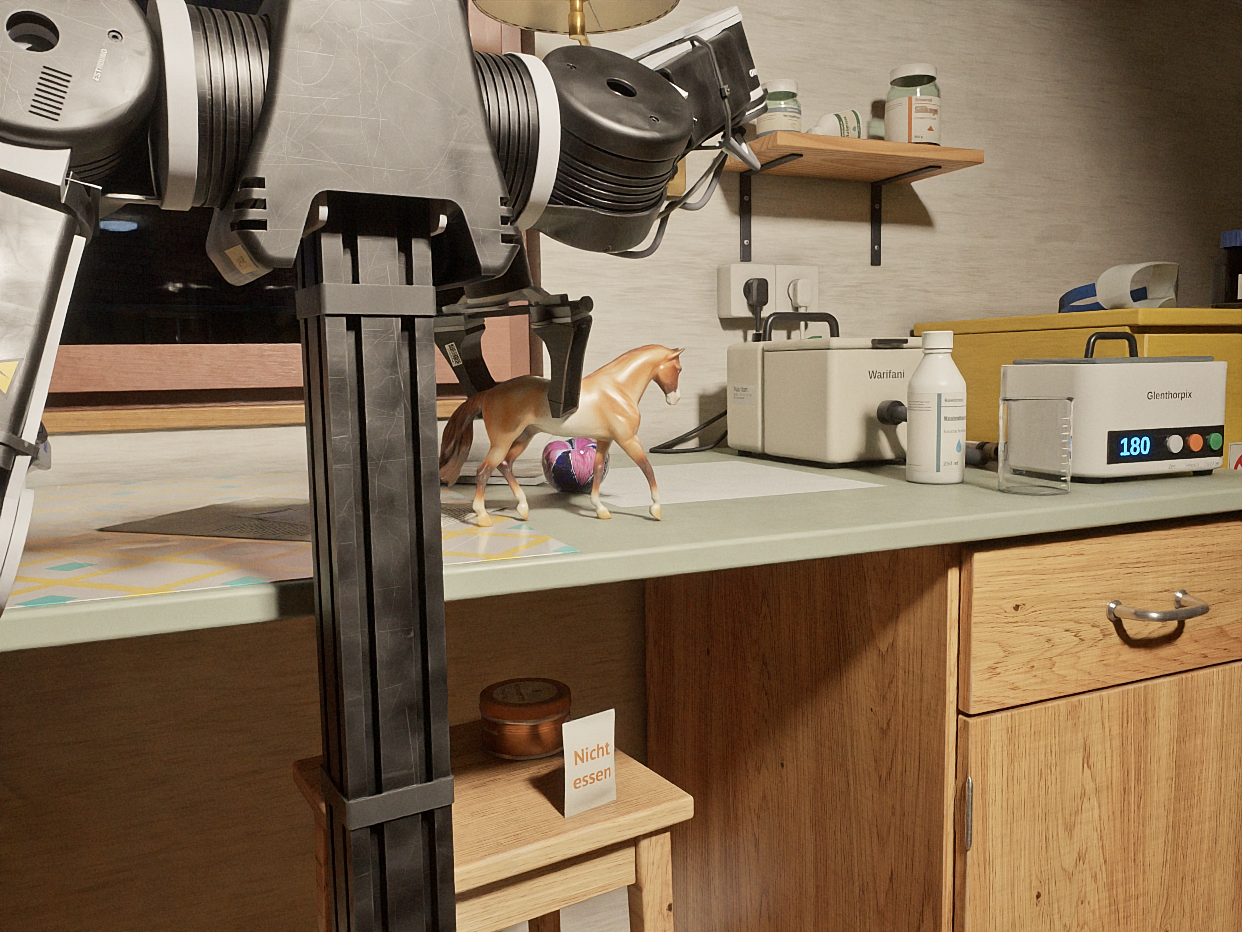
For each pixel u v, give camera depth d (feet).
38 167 1.367
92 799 4.069
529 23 3.793
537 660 4.829
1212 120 6.447
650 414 4.961
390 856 1.807
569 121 1.821
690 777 4.583
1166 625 3.202
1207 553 3.253
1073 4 5.867
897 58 5.383
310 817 4.443
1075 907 3.144
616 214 1.944
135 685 4.097
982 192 5.711
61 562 2.258
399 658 1.785
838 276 5.352
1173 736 3.266
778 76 5.089
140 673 4.100
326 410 1.703
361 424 1.742
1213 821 3.393
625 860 3.016
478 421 4.598
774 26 5.053
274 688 4.328
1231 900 3.474
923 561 2.986
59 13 1.401
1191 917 3.391
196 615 1.929
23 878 3.990
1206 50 6.366
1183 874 3.352
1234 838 3.450
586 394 2.657
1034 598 2.947
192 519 2.866
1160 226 6.337
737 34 2.445
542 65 1.819
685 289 4.979
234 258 1.628
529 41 4.621
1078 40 5.908
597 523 2.703
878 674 3.223
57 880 4.042
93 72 1.405
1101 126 6.048
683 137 1.895
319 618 1.863
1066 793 3.080
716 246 5.029
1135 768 3.203
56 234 1.385
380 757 1.785
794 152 4.581
